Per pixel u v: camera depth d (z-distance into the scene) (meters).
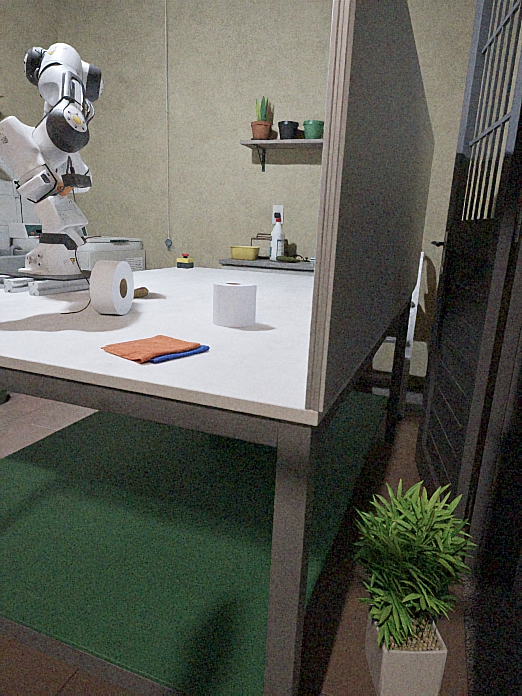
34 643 1.011
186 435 1.932
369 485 2.075
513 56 1.399
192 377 0.768
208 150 3.263
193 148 3.297
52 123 1.115
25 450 1.748
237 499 1.496
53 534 1.291
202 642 0.978
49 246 1.650
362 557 1.094
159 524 1.354
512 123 1.277
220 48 3.083
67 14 3.399
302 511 0.702
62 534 1.293
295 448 0.683
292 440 0.682
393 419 2.470
